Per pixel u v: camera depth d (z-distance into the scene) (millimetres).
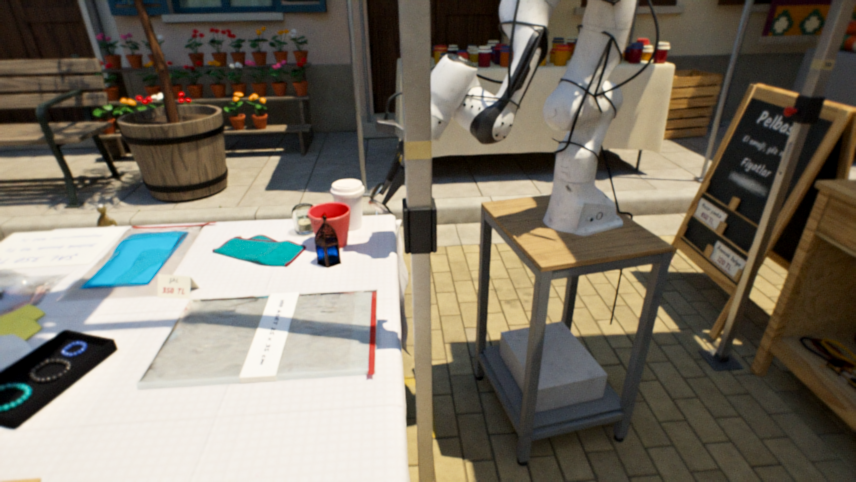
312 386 826
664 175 3577
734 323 1878
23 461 701
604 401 1596
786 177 1600
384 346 917
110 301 1063
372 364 854
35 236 1348
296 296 1046
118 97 4039
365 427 748
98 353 875
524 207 1532
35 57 4383
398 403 793
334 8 4301
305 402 794
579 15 4487
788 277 1718
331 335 930
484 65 3226
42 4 4215
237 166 3885
